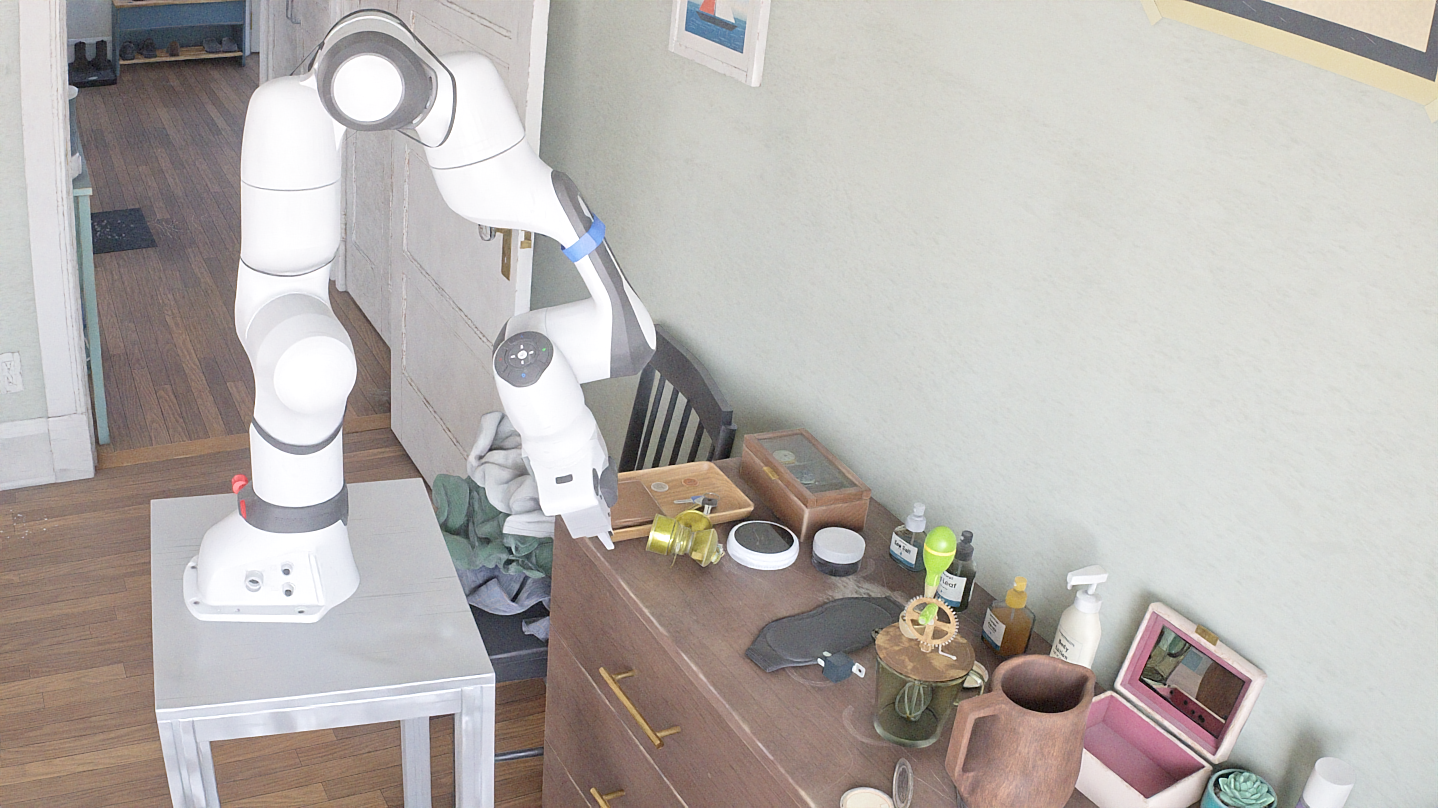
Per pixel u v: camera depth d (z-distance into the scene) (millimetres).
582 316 1498
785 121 2103
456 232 3093
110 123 6627
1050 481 1680
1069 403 1631
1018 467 1732
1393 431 1217
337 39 1280
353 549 1679
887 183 1895
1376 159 1190
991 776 1305
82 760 2405
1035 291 1658
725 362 2378
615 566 1749
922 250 1847
